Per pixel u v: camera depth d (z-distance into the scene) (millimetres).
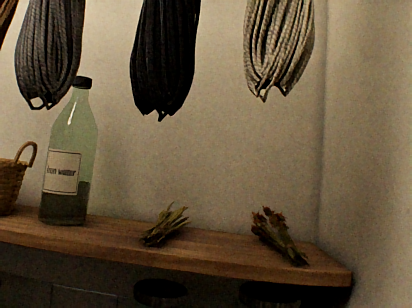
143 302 578
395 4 449
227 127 761
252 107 761
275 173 736
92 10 836
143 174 765
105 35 823
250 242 649
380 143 476
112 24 825
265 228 661
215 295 713
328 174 680
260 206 729
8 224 580
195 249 556
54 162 630
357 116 567
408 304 344
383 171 458
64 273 752
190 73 414
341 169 615
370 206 485
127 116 788
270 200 729
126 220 734
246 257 539
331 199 649
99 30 826
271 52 389
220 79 778
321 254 596
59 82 428
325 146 713
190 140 765
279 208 725
